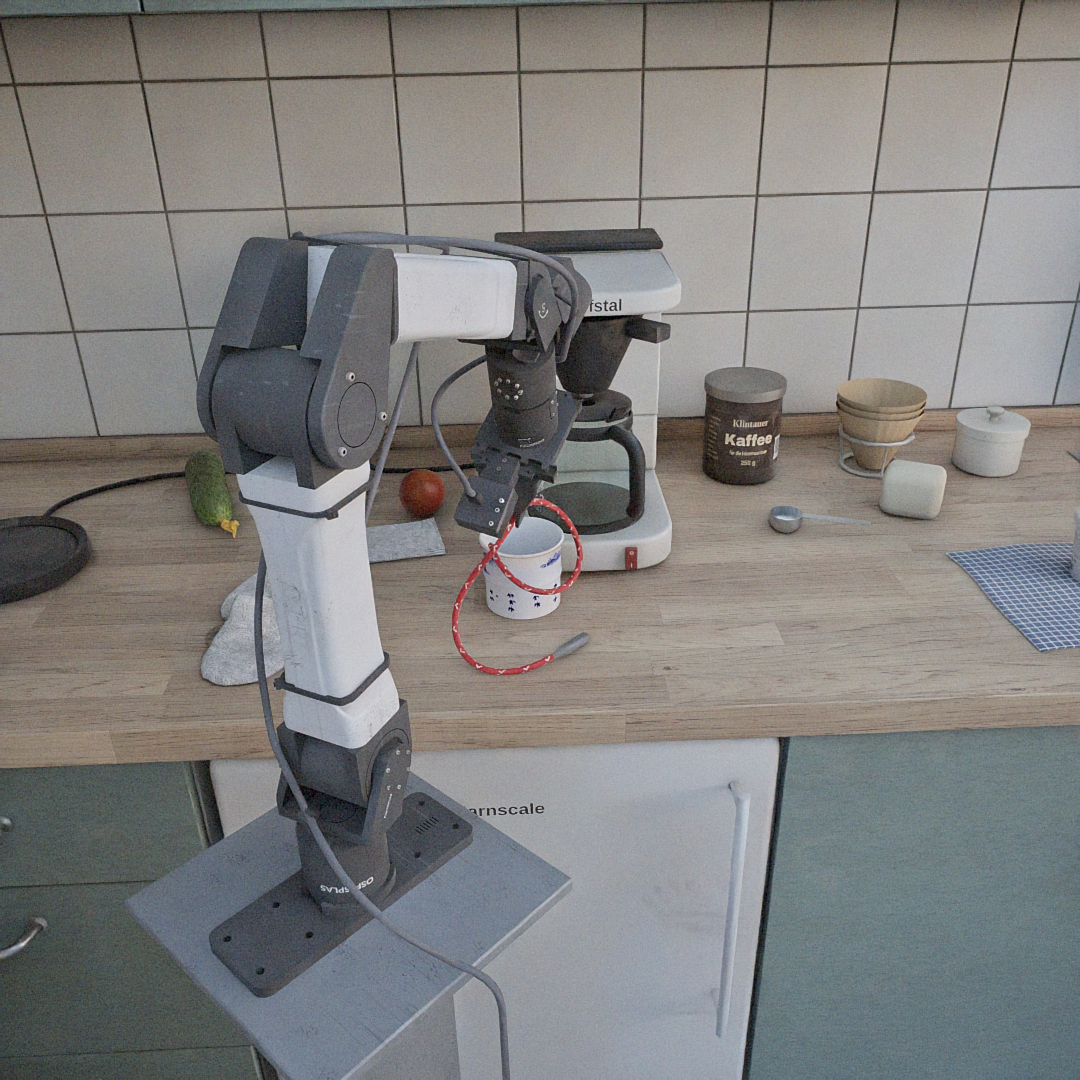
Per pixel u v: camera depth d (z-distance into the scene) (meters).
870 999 1.152
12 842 0.993
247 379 0.569
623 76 1.247
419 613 1.067
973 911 1.091
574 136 1.278
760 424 1.288
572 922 1.075
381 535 1.207
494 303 0.727
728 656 0.987
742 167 1.303
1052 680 0.942
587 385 1.078
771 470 1.334
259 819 0.827
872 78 1.259
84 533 1.194
